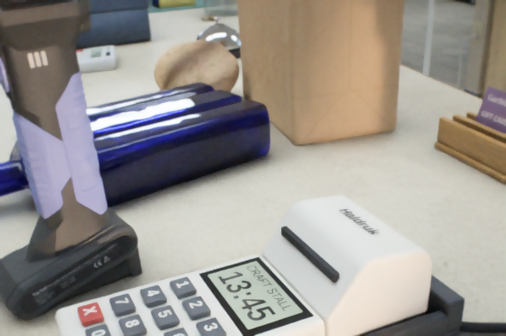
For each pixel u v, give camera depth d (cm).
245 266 35.1
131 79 90.1
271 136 65.1
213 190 53.7
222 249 44.5
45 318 38.1
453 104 71.2
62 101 34.7
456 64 444.7
